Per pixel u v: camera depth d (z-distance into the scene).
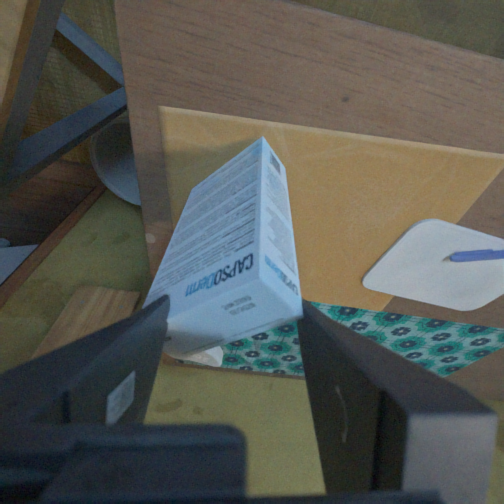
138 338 0.088
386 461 0.058
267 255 0.111
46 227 1.244
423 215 0.255
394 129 0.201
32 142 0.382
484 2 0.661
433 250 0.283
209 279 0.118
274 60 0.173
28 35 0.194
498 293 0.332
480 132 0.200
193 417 0.498
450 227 0.260
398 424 0.054
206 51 0.171
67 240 0.752
